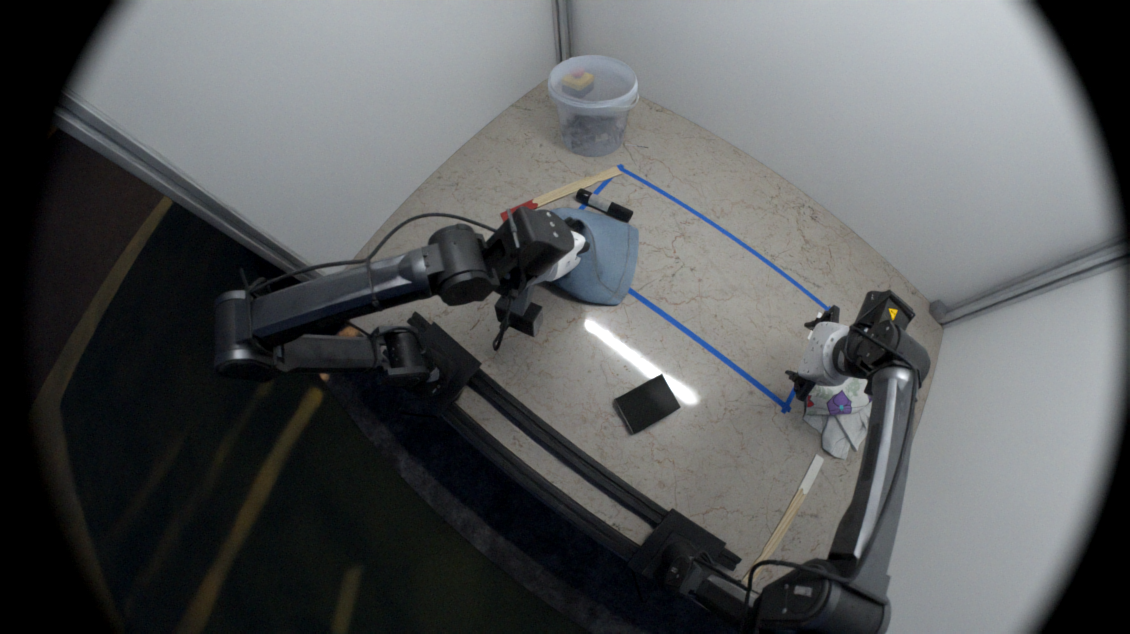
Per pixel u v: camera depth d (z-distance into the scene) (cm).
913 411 23.1
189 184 32.5
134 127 23.6
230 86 32.0
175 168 30.6
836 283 72.6
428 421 143.0
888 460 22.9
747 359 68.7
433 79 64.9
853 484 59.1
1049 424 29.0
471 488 134.5
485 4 59.2
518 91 89.9
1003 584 23.8
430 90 66.5
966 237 50.1
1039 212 33.9
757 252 75.5
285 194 52.5
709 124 84.4
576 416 67.1
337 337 43.6
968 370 52.6
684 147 84.9
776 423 64.5
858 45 41.2
